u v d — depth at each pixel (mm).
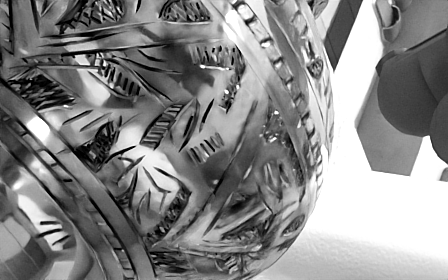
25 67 160
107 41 158
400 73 130
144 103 162
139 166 167
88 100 161
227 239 183
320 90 186
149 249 181
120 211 173
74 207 173
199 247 182
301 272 308
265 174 177
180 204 173
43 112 163
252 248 189
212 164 170
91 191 171
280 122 175
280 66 173
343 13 2827
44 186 171
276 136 175
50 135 165
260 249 191
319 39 191
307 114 181
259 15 170
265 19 171
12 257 175
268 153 175
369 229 306
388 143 2757
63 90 161
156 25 159
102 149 165
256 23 169
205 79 164
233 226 181
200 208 175
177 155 167
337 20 2797
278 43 173
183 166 168
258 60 169
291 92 176
